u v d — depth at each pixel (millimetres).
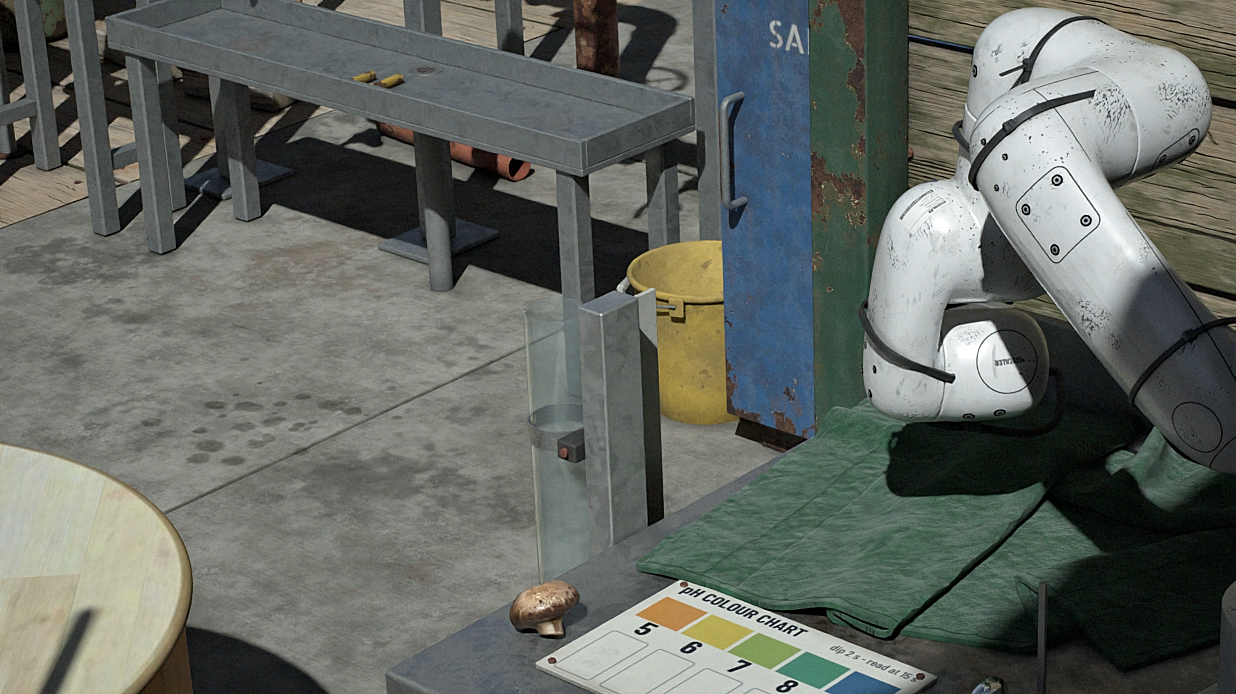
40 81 5456
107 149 5123
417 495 4117
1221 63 2074
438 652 1867
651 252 4362
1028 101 1638
